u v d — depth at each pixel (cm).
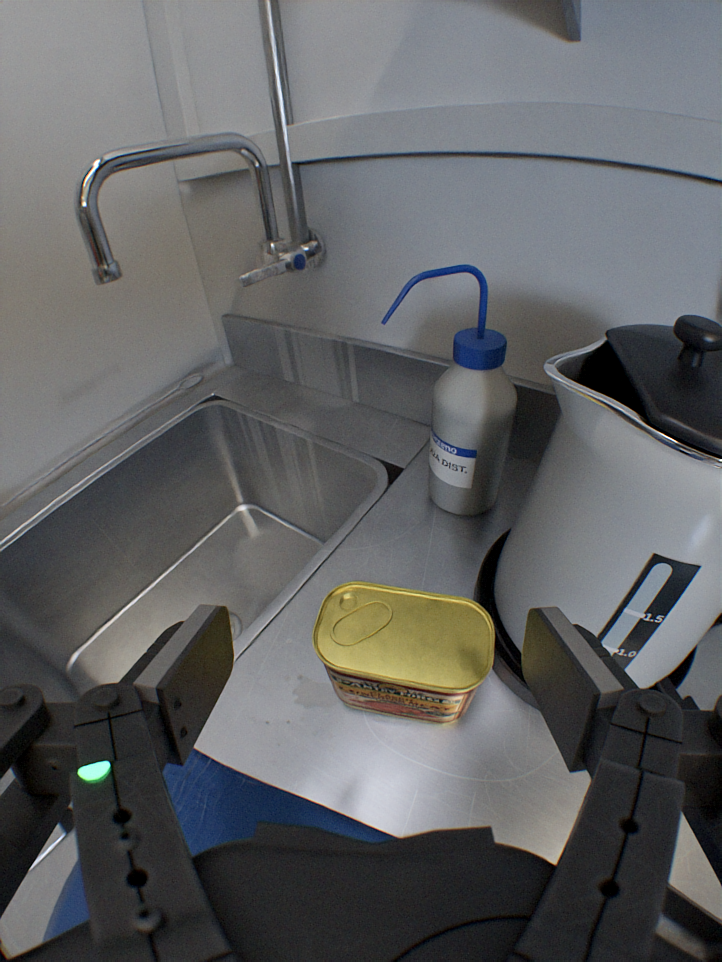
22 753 5.1
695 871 13.4
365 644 21.6
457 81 27.1
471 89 27.0
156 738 6.5
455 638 21.4
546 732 22.8
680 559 14.5
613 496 16.0
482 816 19.4
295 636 30.4
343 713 25.5
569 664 7.4
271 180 43.8
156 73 42.1
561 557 19.6
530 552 22.4
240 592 58.5
